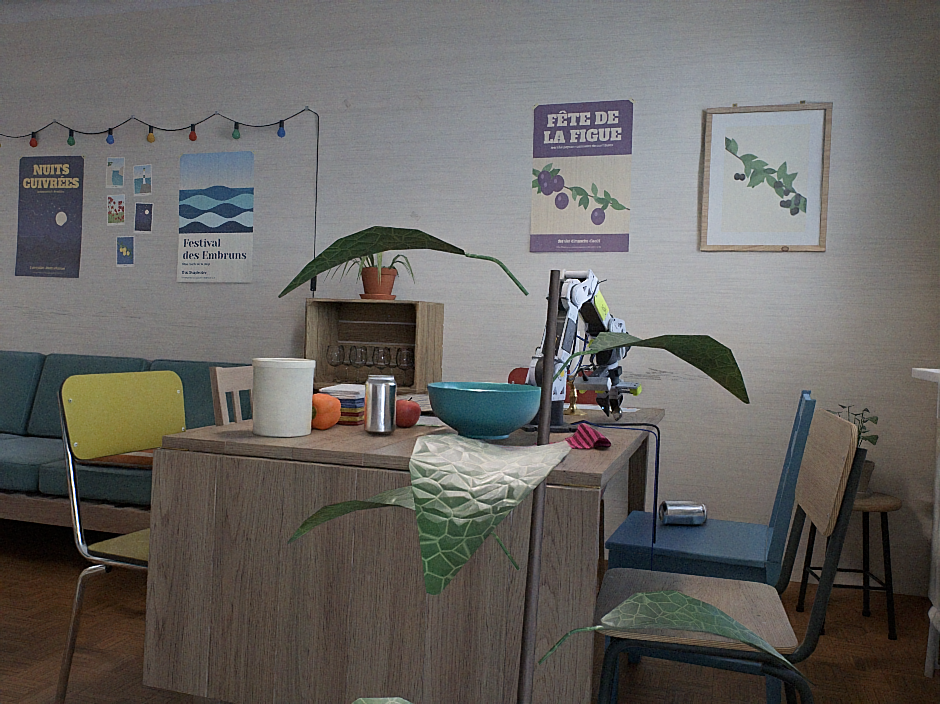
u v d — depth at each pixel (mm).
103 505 3130
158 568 1588
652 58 3276
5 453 3427
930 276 2996
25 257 4223
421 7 3562
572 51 3370
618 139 3320
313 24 3717
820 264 3106
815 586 3121
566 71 3379
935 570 2453
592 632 1341
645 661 2510
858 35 3053
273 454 1546
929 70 2985
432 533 454
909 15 3001
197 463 1566
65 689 1946
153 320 4001
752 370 3185
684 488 3269
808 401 1953
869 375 3062
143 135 3999
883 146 3035
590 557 1342
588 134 3356
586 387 2106
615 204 3328
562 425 1951
